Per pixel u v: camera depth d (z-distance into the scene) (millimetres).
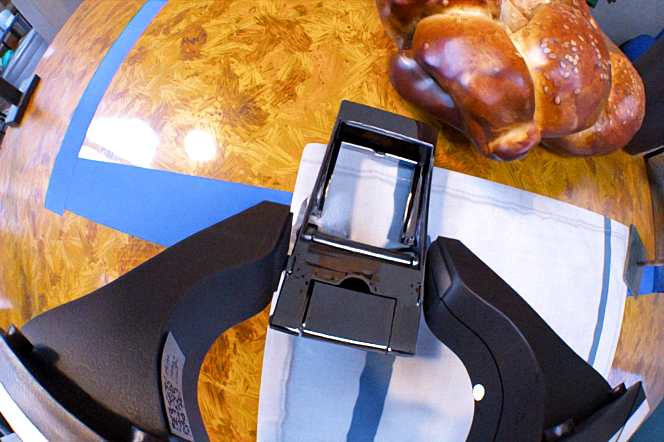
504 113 68
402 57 94
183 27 113
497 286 59
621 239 114
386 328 62
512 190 109
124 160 96
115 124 98
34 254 76
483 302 53
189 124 102
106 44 108
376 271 69
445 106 86
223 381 83
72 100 98
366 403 86
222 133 102
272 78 109
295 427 81
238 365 85
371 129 90
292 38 115
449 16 73
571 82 59
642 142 105
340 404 85
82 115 97
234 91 107
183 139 100
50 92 97
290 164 102
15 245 72
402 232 95
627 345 100
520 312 51
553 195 112
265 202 69
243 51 112
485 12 69
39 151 88
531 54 64
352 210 99
